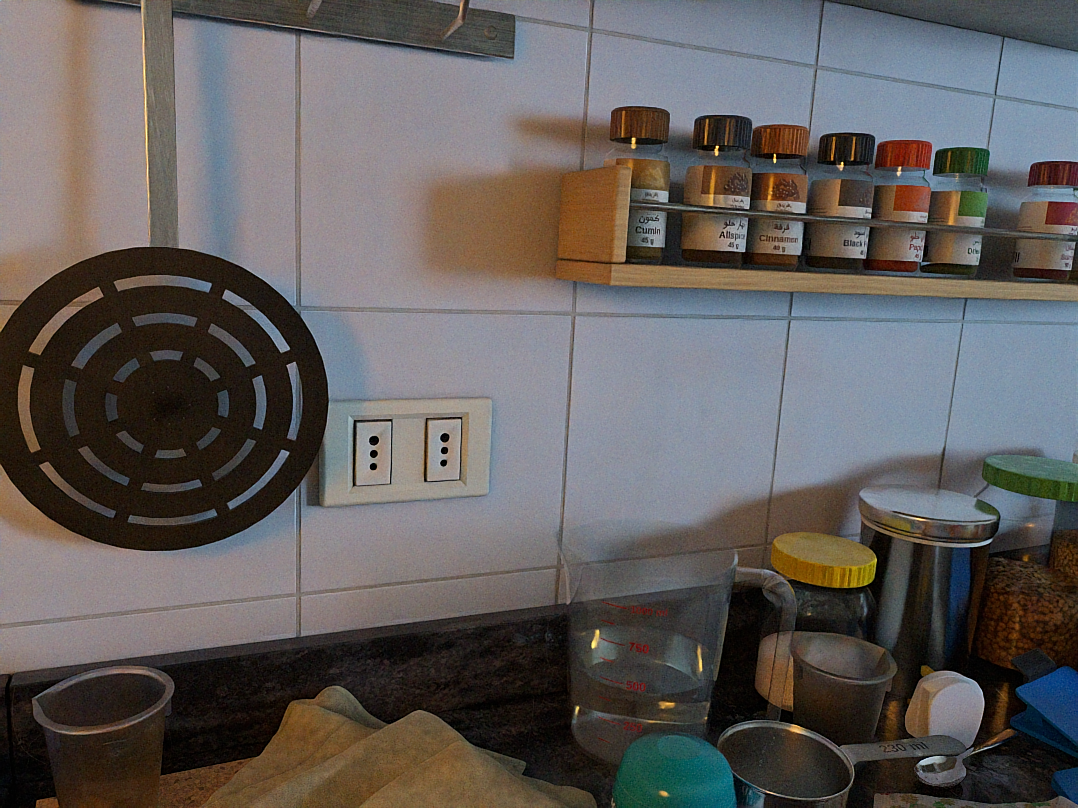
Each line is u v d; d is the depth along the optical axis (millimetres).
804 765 542
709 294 678
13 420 474
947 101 734
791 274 590
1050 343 842
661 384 676
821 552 645
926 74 720
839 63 684
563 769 572
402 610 627
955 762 592
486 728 616
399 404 587
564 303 631
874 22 690
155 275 521
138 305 482
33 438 513
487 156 587
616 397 663
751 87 657
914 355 775
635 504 688
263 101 526
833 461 762
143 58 465
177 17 500
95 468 499
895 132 719
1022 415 846
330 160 548
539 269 618
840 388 749
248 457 529
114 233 508
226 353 507
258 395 558
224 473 560
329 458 575
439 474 608
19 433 477
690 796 446
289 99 532
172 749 560
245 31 515
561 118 603
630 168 528
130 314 482
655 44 620
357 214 561
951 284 649
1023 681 666
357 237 564
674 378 680
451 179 581
